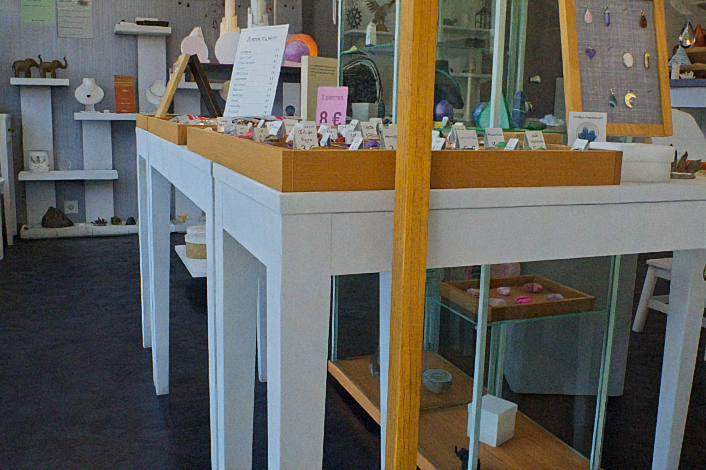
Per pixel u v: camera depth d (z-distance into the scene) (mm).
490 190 761
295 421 724
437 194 737
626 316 2043
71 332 2579
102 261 3736
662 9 1144
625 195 836
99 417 1891
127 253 3950
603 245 841
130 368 2250
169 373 2220
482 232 771
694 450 1784
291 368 711
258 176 758
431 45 650
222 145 940
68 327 2635
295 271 694
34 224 4426
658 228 871
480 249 774
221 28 3198
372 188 710
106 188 4556
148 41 4489
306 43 3299
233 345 1006
